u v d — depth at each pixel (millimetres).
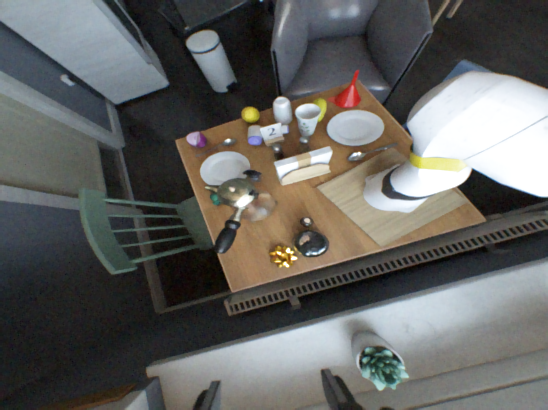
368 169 593
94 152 1478
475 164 252
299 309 587
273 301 646
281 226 590
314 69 1069
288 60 946
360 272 633
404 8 830
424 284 507
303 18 984
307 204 598
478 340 371
